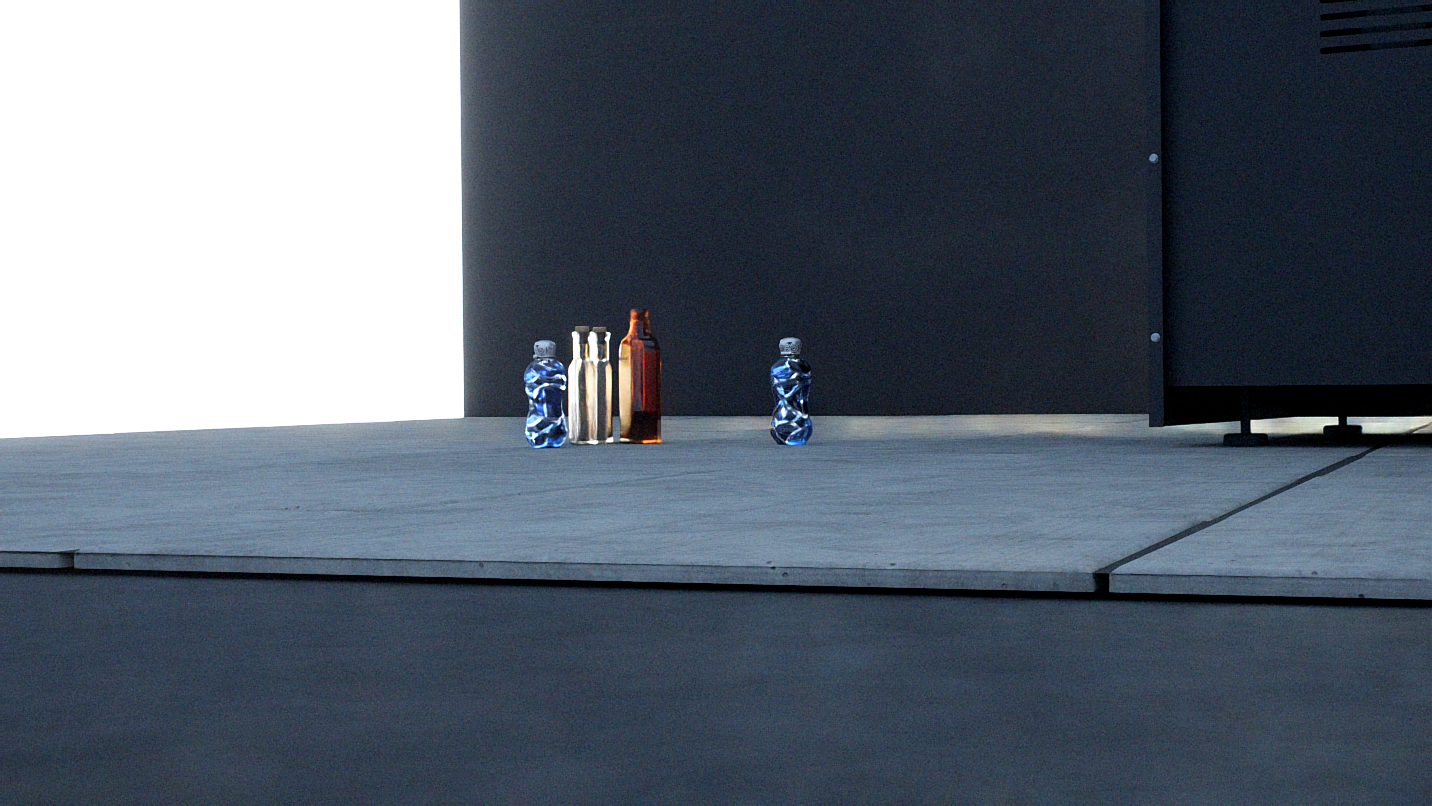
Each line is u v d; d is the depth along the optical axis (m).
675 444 2.501
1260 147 2.146
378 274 4.313
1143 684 0.596
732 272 4.434
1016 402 4.237
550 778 0.464
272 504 1.313
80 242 3.435
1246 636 0.703
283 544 0.984
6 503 1.367
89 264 3.455
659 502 1.296
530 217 4.587
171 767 0.482
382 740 0.516
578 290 4.551
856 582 0.854
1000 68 4.241
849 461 1.907
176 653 0.688
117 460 2.154
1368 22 2.093
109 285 3.503
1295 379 2.132
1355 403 2.633
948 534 1.004
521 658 0.667
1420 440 2.325
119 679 0.628
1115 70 4.165
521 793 0.447
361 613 0.803
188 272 3.708
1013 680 0.607
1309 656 0.651
